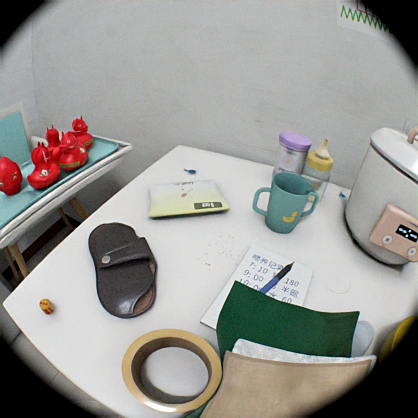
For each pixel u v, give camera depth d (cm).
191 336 17.6
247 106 51.9
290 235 35.4
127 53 55.2
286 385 15.1
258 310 23.3
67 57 63.4
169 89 57.4
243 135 56.6
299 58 40.1
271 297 24.7
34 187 36.7
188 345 18.4
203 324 22.6
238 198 43.4
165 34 48.3
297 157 43.0
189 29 45.5
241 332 21.0
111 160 49.8
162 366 17.9
